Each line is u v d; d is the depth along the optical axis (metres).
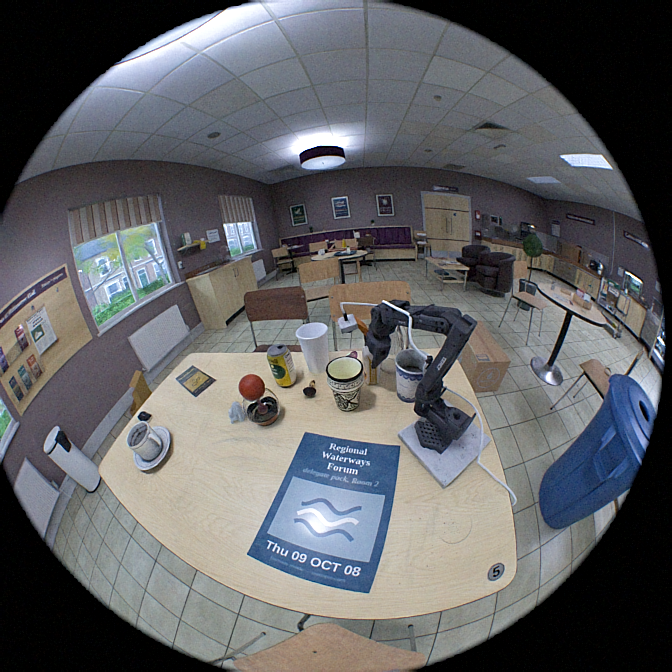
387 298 1.014
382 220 5.214
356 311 1.071
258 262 4.652
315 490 0.298
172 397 0.566
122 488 0.242
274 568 0.168
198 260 2.801
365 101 1.245
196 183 2.366
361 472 0.317
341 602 0.107
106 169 0.728
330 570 0.163
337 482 0.307
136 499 0.231
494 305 2.295
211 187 2.759
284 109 1.351
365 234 5.429
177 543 0.173
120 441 0.379
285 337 2.355
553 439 0.589
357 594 0.118
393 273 4.173
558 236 2.865
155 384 1.862
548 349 1.260
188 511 0.246
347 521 0.239
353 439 0.388
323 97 1.169
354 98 1.190
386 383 0.512
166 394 0.582
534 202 3.095
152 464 0.318
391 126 1.895
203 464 0.353
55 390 0.607
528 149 0.940
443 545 0.157
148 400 0.557
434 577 0.110
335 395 0.437
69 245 0.676
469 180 3.744
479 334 1.308
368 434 0.392
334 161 2.919
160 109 0.515
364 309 1.061
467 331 0.218
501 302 2.348
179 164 1.854
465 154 2.365
